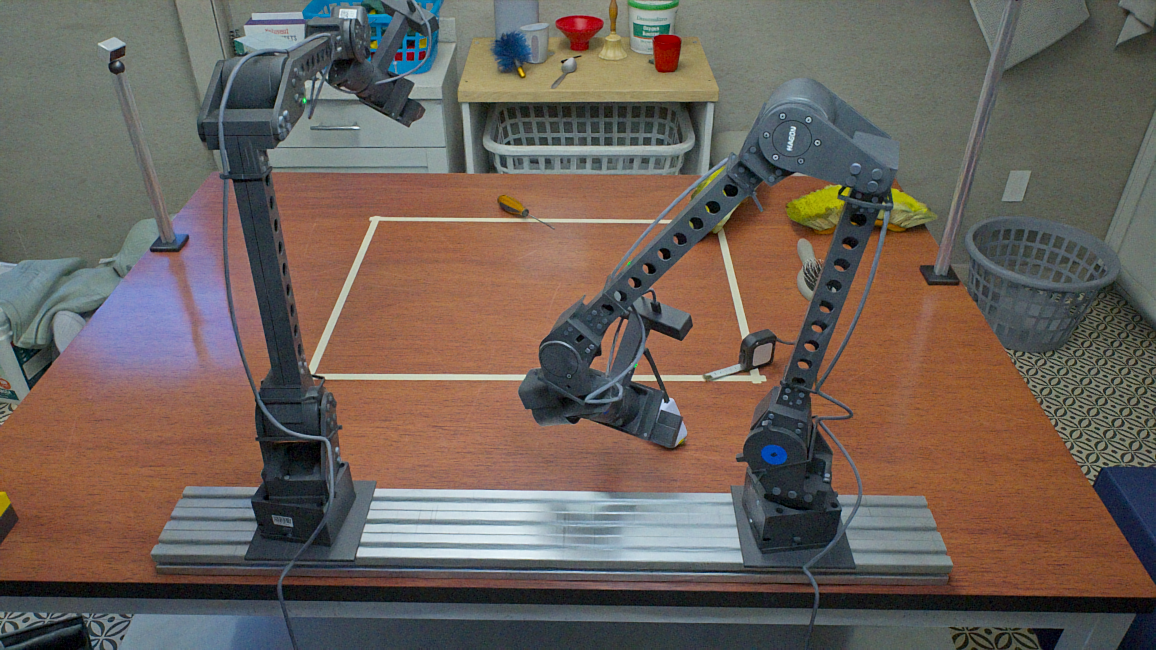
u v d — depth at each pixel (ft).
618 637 5.681
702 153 8.000
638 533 3.762
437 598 3.742
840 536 3.507
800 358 3.245
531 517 3.837
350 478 3.819
